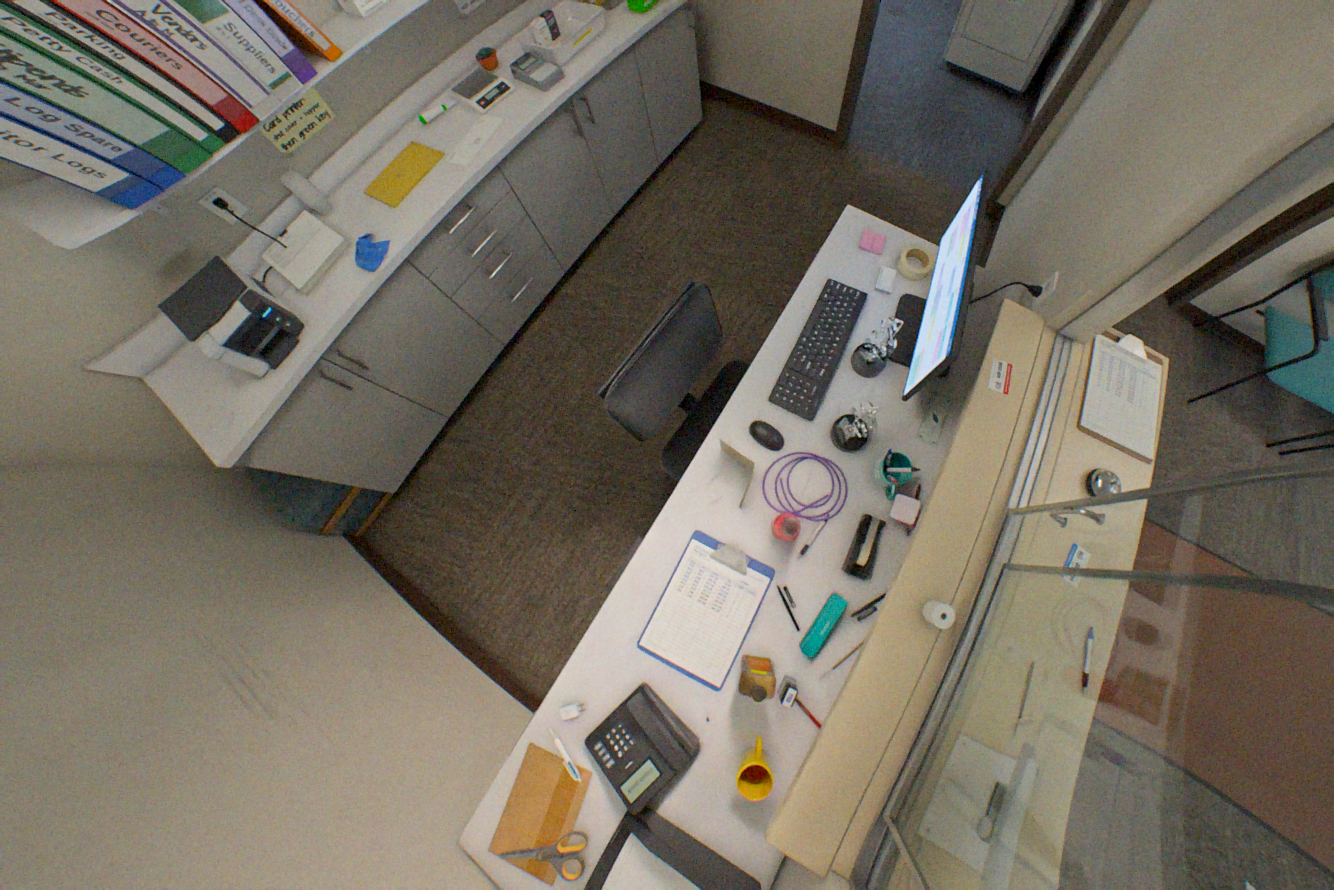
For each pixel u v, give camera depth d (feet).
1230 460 6.183
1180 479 6.081
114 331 3.347
